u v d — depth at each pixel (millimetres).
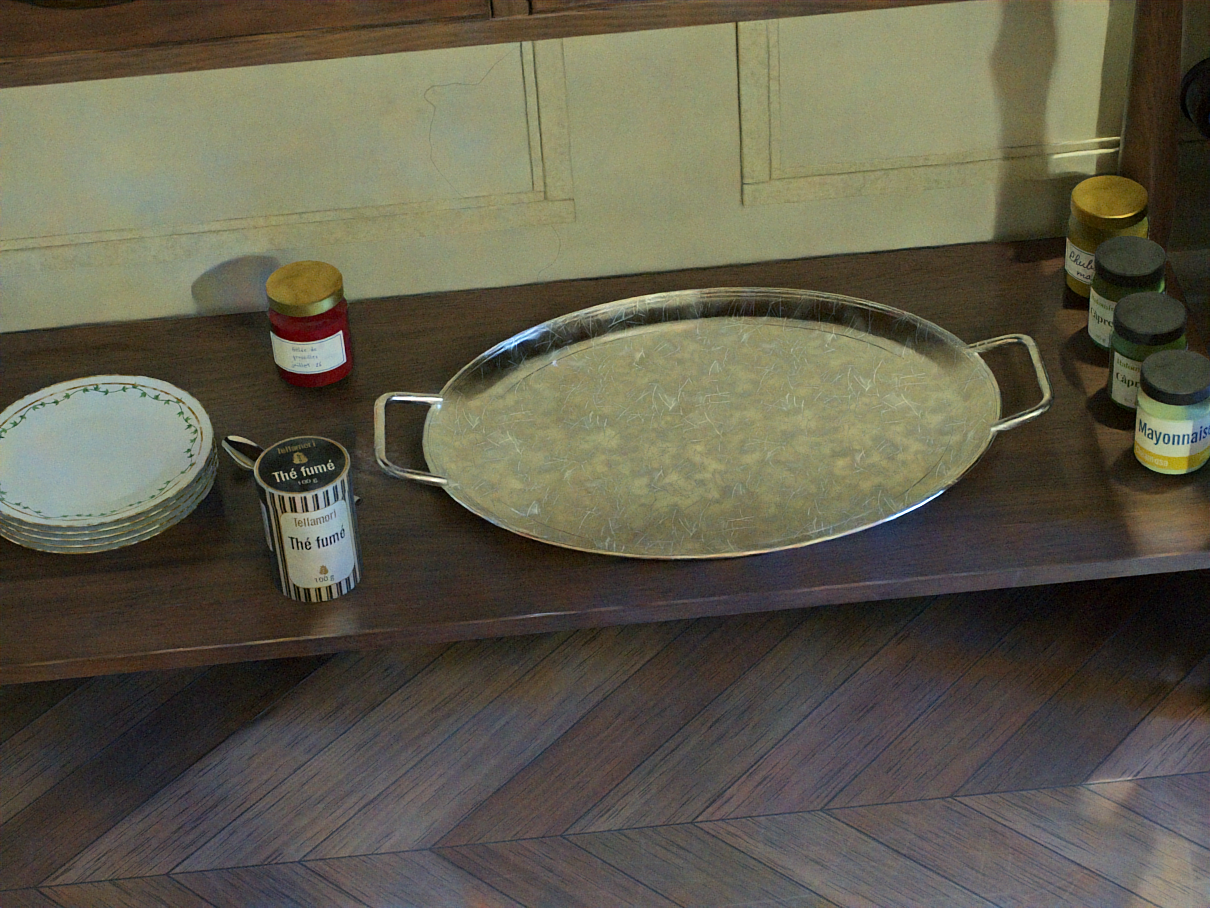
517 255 2629
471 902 2302
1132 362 2376
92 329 2598
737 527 2328
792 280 2597
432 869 2332
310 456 2257
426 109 2527
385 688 2502
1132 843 2312
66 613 2296
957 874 2296
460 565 2315
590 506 2359
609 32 1947
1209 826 2322
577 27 1942
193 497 2362
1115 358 2389
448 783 2407
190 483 2354
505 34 1941
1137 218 2488
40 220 2565
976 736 2416
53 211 2560
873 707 2450
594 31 1945
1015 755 2396
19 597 2315
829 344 2513
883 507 2338
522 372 2506
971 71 2548
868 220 2637
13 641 2274
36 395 2447
